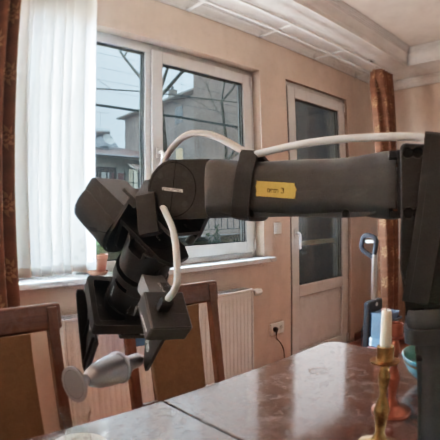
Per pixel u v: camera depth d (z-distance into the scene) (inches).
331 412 34.64
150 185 17.25
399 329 33.08
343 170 13.69
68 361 77.26
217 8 107.93
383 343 27.61
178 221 17.97
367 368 44.76
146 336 15.50
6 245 62.91
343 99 152.25
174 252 15.31
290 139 130.66
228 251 115.05
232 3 106.79
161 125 101.18
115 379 19.89
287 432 31.59
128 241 17.34
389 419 32.12
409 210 12.33
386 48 138.74
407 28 130.73
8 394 39.89
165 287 16.97
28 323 43.00
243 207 15.12
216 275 109.11
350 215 13.81
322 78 142.43
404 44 143.77
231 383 42.58
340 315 149.94
